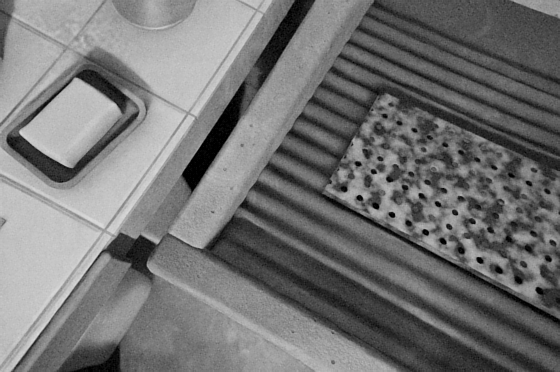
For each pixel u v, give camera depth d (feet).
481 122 1.874
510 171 1.732
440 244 1.572
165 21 1.613
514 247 1.597
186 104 1.565
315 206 1.639
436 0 2.152
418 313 1.499
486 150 1.764
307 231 1.599
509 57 2.070
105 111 1.436
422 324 1.500
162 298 4.066
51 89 1.511
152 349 3.945
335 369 1.327
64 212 1.447
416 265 1.589
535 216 1.704
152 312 4.031
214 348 3.953
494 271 1.551
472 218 1.693
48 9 1.656
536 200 1.688
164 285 4.098
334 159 1.721
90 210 1.450
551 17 2.128
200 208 1.460
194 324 4.007
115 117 1.492
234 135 1.542
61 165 1.481
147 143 1.520
